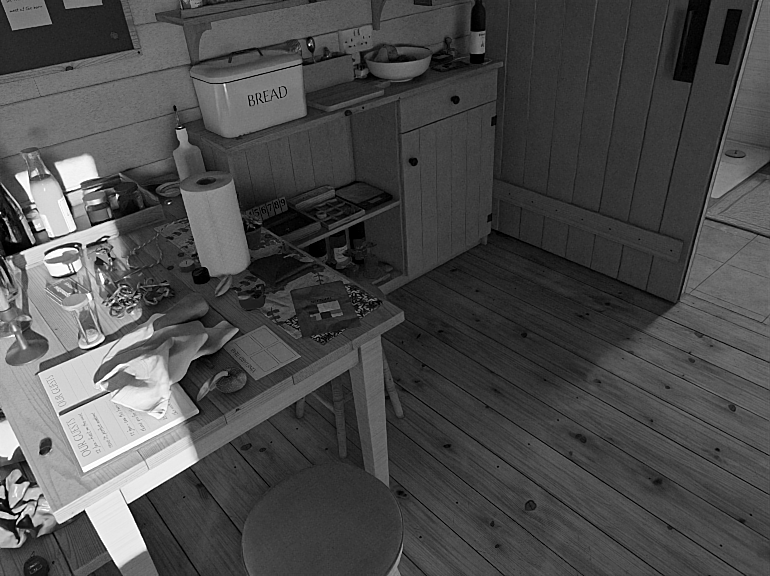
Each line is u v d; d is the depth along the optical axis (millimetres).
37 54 1692
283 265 1483
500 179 2978
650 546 1628
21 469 1396
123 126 1937
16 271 1559
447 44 2653
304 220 2342
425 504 1780
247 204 2345
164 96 1981
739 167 3641
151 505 1833
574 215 2705
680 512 1708
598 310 2527
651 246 2476
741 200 3274
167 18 1806
